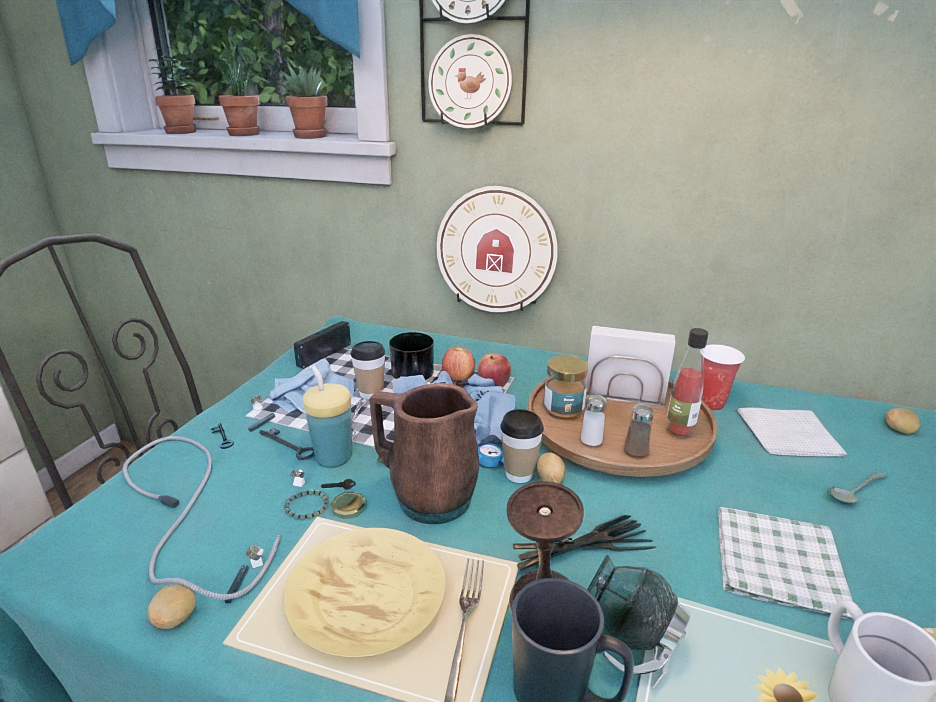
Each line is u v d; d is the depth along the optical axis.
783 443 0.995
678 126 1.167
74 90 1.644
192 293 1.819
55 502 1.948
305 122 1.428
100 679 0.684
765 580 0.722
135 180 1.706
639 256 1.304
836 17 1.004
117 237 1.830
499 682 0.614
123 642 0.639
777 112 1.098
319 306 1.669
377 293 1.583
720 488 0.901
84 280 1.970
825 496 0.882
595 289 1.371
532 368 1.259
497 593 0.715
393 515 0.846
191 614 0.686
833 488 0.884
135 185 1.714
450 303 1.520
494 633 0.664
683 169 1.198
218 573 0.744
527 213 1.330
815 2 1.005
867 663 0.525
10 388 0.968
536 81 1.222
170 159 1.609
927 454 0.977
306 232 1.578
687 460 0.901
